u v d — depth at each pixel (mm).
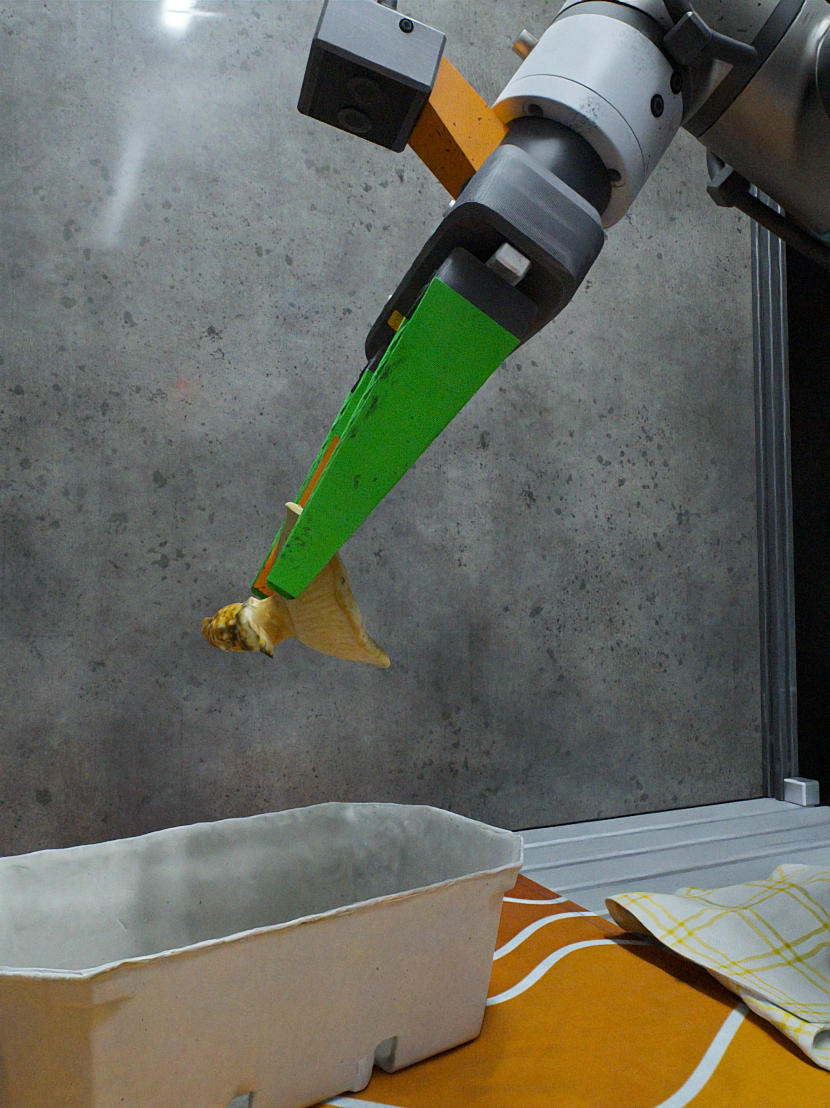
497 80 612
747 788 680
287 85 543
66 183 482
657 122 304
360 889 373
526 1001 333
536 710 598
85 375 481
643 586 645
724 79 323
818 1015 306
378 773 545
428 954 280
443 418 244
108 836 474
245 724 510
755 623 693
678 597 659
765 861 515
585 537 624
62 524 472
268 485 524
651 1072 283
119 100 497
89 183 488
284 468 529
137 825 481
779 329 698
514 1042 302
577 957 374
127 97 499
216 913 336
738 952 348
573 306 630
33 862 303
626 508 642
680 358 673
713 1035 307
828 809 643
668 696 650
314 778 527
